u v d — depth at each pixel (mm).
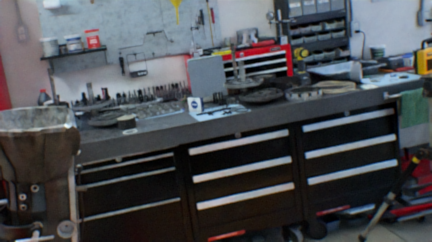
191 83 2709
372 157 2453
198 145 2250
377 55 3135
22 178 1528
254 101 2310
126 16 2886
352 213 2546
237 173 2317
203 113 2335
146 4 2898
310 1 2915
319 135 2373
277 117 2262
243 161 2314
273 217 2388
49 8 2731
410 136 3438
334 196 2442
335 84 2545
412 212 2455
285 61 2849
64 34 2850
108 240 2241
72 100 2921
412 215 2416
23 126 1804
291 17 2903
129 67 2958
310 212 2425
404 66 2725
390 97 2308
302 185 2391
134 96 2993
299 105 2275
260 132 2302
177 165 2244
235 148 2295
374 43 3263
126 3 2874
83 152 2105
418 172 2590
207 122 2197
